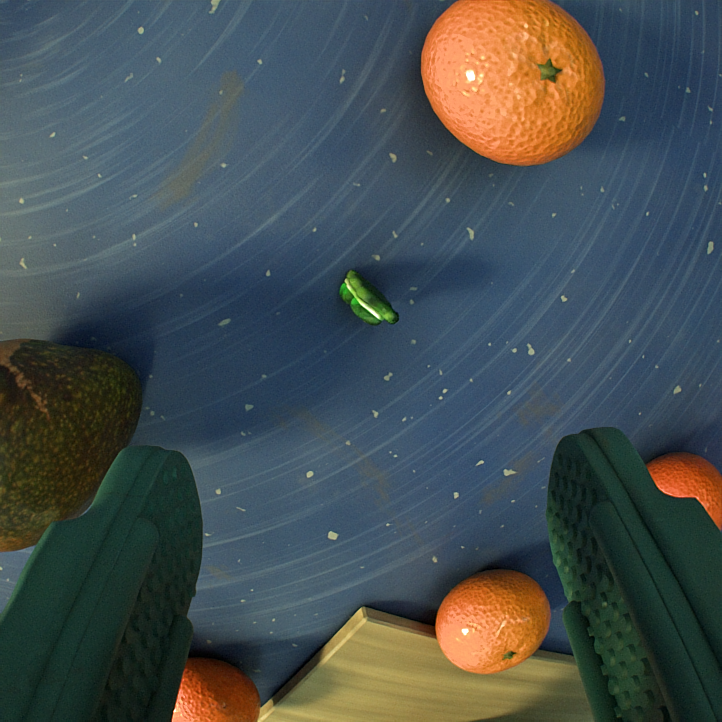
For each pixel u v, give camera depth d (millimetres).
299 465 240
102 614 58
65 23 153
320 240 205
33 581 60
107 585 62
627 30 189
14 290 188
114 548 68
